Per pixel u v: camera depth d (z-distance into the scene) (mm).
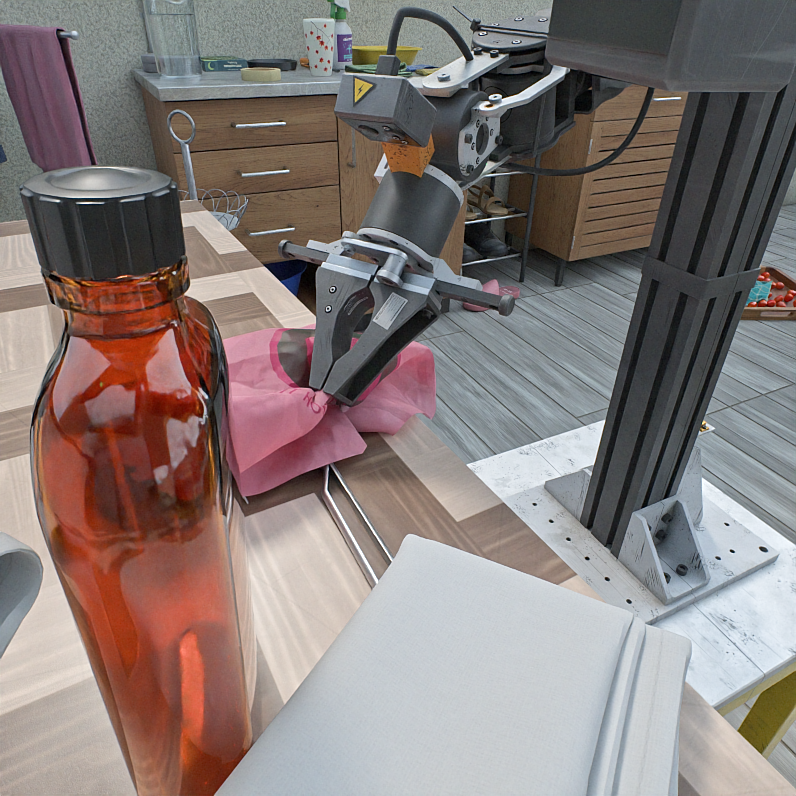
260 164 1619
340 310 383
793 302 2302
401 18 331
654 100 2123
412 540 287
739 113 407
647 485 571
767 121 394
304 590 298
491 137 405
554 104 436
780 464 1521
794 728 959
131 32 1753
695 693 256
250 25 1879
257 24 1886
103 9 1698
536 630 238
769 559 626
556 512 680
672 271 475
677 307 483
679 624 569
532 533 333
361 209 1818
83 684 256
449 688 210
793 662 552
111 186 124
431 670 216
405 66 1713
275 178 1656
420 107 330
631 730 212
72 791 221
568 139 2226
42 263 127
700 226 446
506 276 2565
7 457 382
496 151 439
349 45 1850
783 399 1778
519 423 1656
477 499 355
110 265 125
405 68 1715
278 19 1905
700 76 87
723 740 240
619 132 2173
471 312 2255
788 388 1830
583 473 640
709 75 88
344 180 1748
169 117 1210
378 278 370
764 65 89
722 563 620
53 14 1655
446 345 2032
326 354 376
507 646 230
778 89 93
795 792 224
